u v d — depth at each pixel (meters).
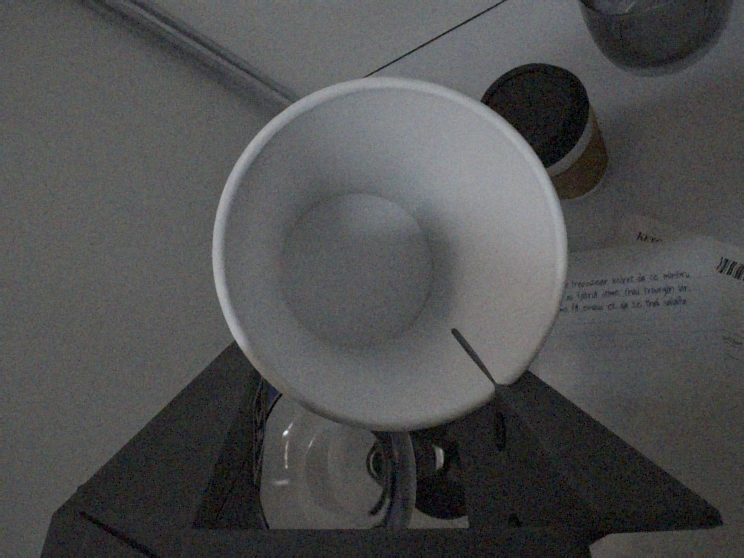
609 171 0.385
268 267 0.179
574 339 0.376
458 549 0.070
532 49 0.439
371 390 0.146
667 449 0.331
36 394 0.303
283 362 0.133
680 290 0.344
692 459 0.322
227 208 0.121
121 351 0.351
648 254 0.359
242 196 0.127
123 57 0.415
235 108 0.504
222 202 0.121
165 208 0.410
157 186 0.409
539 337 0.128
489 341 0.146
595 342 0.367
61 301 0.328
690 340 0.335
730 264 0.331
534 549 0.070
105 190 0.372
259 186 0.138
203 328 0.409
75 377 0.323
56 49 0.370
